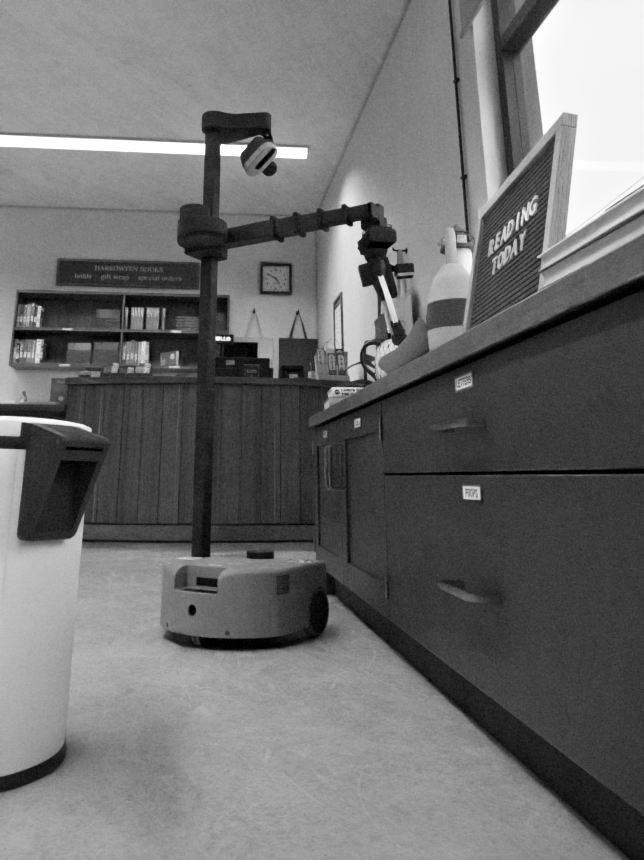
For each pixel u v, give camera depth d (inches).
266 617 61.98
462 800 33.01
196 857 27.94
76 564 39.85
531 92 114.85
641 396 24.38
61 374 259.60
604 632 26.18
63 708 37.78
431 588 45.84
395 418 55.70
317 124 210.95
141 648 61.79
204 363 77.81
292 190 259.63
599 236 29.84
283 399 169.66
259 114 85.92
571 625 28.51
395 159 164.55
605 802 29.75
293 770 36.28
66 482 38.41
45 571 37.24
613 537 25.78
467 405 40.51
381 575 58.56
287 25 164.79
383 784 34.68
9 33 168.37
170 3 157.36
